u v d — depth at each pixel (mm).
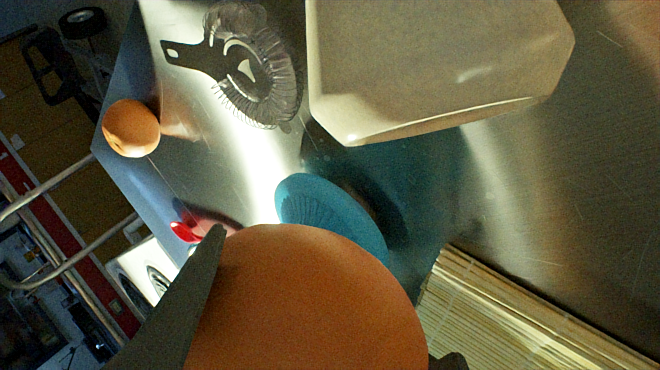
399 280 343
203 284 84
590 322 240
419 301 334
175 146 506
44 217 3208
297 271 95
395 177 285
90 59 2326
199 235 583
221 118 399
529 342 269
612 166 188
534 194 222
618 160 185
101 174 3434
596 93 177
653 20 153
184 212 609
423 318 332
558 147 200
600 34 166
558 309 246
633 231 197
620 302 221
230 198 479
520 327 268
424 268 314
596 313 234
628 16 157
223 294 96
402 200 292
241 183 441
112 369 65
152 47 417
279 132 348
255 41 308
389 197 299
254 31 285
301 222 336
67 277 3156
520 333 271
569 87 183
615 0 157
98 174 3425
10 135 3248
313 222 329
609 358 233
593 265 220
